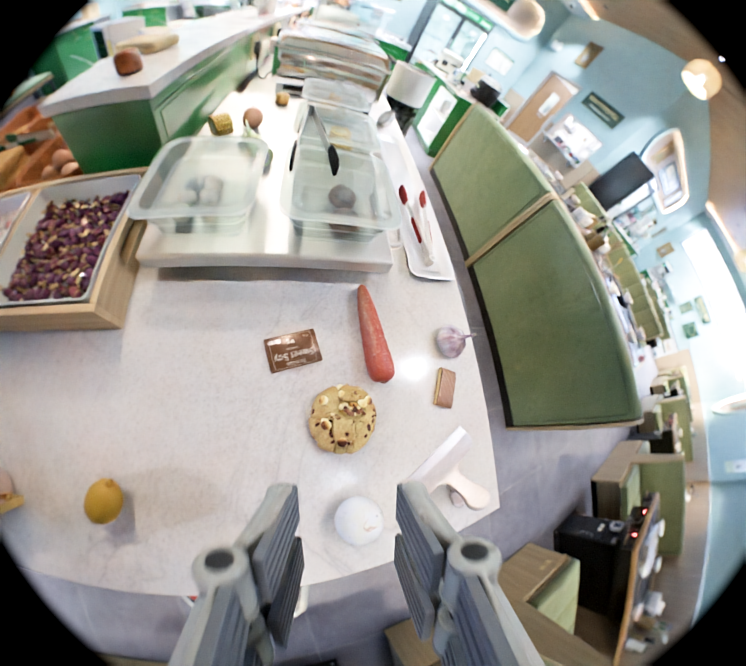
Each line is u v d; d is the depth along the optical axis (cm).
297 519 7.8
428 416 34.7
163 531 15.9
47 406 13.2
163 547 14.9
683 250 363.2
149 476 17.8
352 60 43.4
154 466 18.6
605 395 81.5
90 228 19.1
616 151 209.2
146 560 13.1
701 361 325.8
